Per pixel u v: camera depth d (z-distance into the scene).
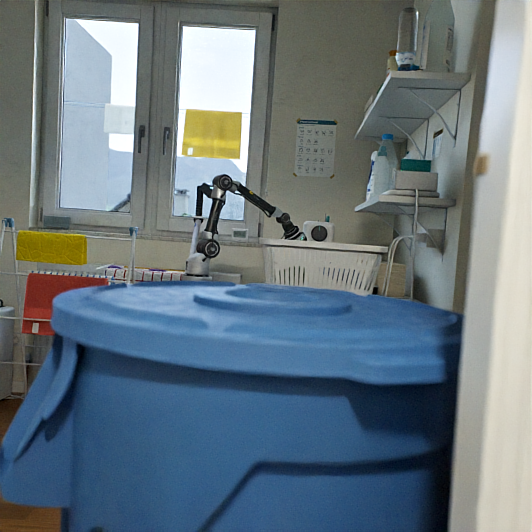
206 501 0.682
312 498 0.695
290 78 3.146
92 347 0.722
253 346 0.643
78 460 0.789
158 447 0.697
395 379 0.641
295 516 0.694
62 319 0.788
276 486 0.689
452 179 2.000
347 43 3.118
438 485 0.801
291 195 3.181
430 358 0.680
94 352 0.753
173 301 0.936
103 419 0.743
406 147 2.947
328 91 3.138
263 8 3.232
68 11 3.276
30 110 3.241
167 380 0.687
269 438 0.668
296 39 3.133
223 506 0.695
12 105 3.245
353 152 3.148
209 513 0.683
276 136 3.167
